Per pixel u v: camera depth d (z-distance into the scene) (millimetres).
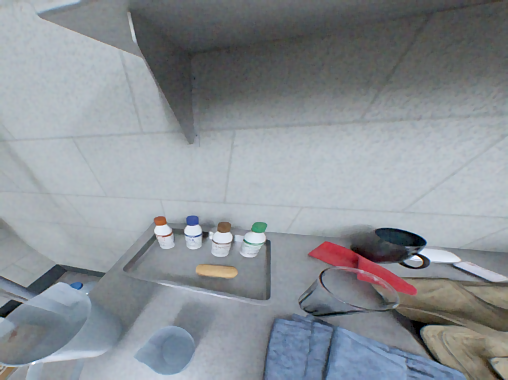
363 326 288
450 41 196
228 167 384
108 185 522
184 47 221
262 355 264
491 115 234
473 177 295
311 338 254
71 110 361
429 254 381
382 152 296
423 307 274
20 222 913
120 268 394
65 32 265
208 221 551
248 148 341
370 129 275
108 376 256
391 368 213
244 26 177
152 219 613
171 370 257
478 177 293
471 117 239
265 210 460
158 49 179
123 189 521
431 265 379
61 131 407
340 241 463
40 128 414
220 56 247
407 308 303
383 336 274
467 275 353
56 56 292
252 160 359
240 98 281
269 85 260
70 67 300
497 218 340
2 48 300
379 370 211
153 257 458
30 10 254
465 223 363
